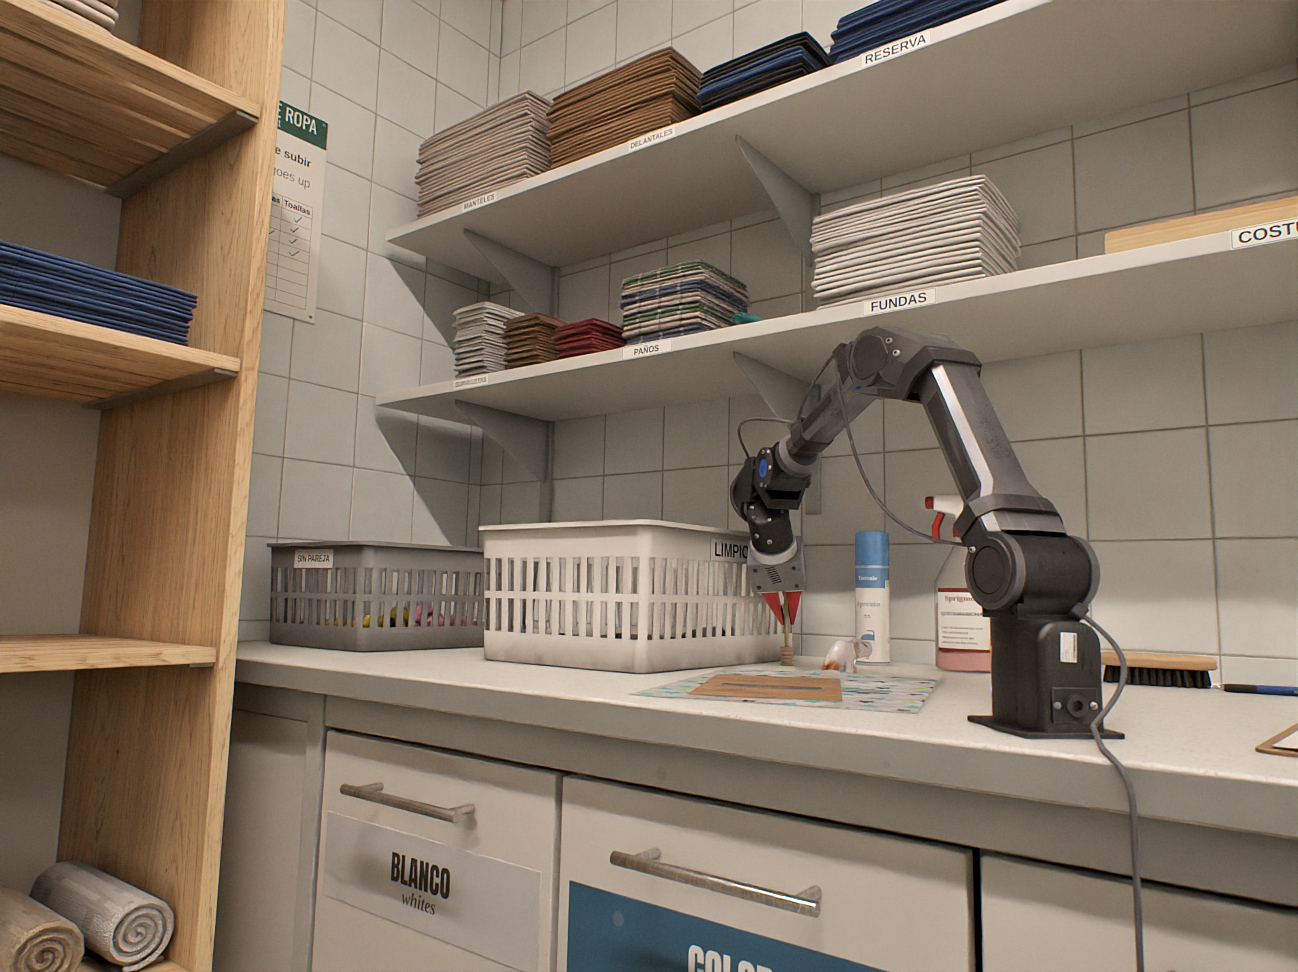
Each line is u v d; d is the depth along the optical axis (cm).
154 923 107.5
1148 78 122.1
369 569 168.3
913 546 142.5
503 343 167.6
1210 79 122.1
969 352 84.1
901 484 144.8
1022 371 135.2
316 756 113.8
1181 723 74.8
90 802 127.2
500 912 91.5
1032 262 136.1
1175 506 120.9
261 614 162.5
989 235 116.8
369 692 104.0
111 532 133.1
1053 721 64.7
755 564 120.3
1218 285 102.9
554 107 162.6
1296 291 104.3
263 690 123.5
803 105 130.7
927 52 117.4
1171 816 54.6
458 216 172.3
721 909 76.1
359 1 187.4
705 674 109.0
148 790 117.2
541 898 88.5
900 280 119.8
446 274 202.1
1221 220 98.3
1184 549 119.7
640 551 110.2
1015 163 139.4
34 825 130.1
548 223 174.7
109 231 143.0
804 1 166.9
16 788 128.6
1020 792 60.0
